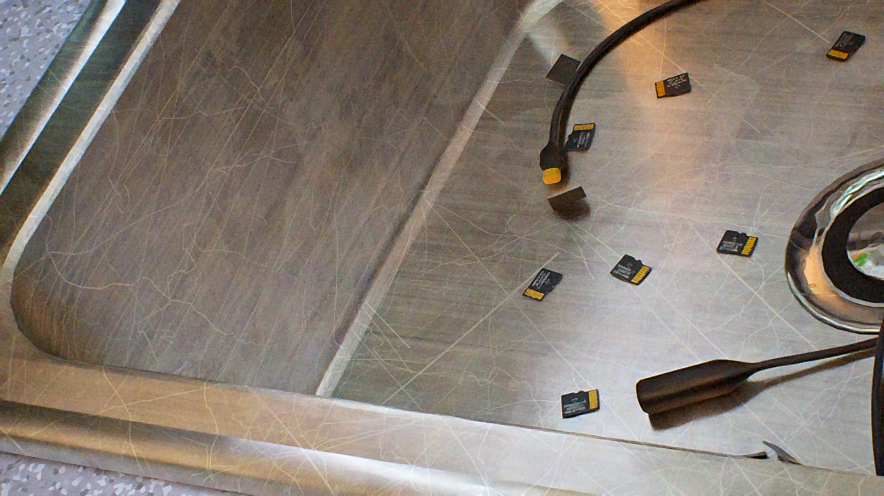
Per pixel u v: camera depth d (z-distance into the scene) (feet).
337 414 2.600
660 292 3.333
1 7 3.308
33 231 2.988
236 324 3.296
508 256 3.479
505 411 3.297
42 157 3.056
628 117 3.570
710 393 3.166
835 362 3.149
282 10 3.341
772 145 3.432
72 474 2.696
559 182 3.536
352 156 3.478
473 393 3.338
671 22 3.666
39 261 2.997
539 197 3.532
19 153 3.074
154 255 3.162
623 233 3.427
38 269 2.994
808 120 3.438
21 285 2.963
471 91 3.699
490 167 3.607
